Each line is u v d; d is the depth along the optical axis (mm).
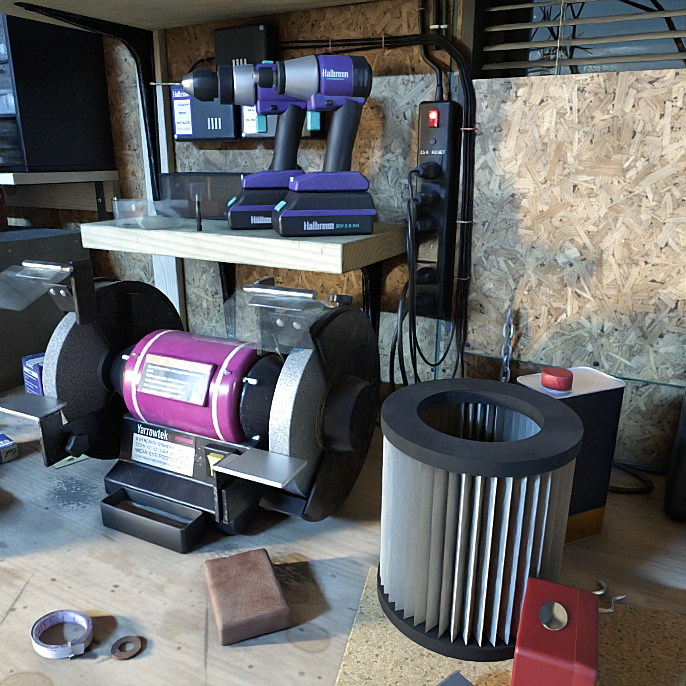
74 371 761
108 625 560
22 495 776
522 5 798
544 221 827
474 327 917
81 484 802
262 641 543
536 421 555
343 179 767
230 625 531
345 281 1020
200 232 817
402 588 551
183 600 593
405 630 544
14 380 1146
